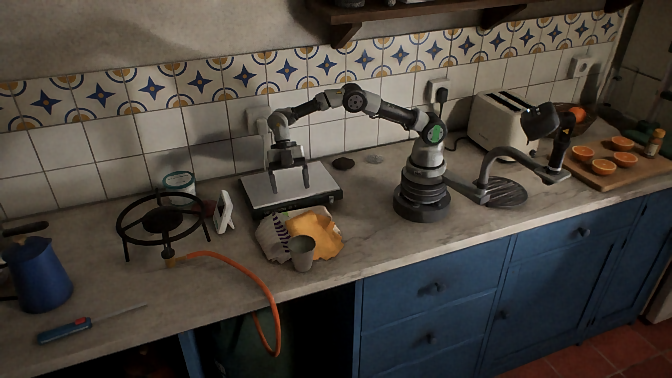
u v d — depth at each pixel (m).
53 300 1.139
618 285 1.983
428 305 1.517
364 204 1.513
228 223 1.382
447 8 1.396
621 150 1.741
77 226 1.418
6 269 1.201
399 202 1.441
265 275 1.245
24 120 1.317
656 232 1.863
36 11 1.203
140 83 1.381
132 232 1.394
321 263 1.284
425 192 1.388
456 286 1.521
